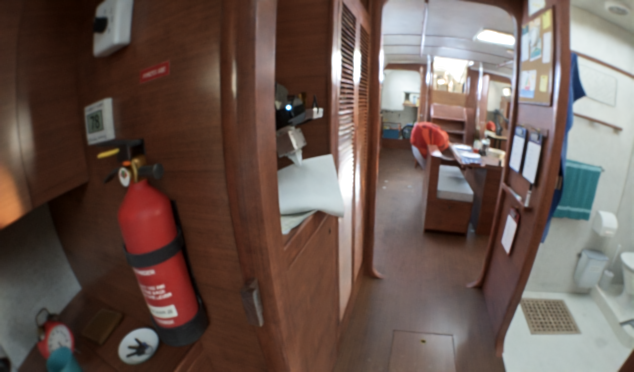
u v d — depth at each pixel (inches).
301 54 33.65
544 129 43.17
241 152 11.97
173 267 13.60
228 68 10.36
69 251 21.15
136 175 11.30
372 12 54.08
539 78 42.73
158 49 10.64
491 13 67.85
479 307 71.61
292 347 18.55
